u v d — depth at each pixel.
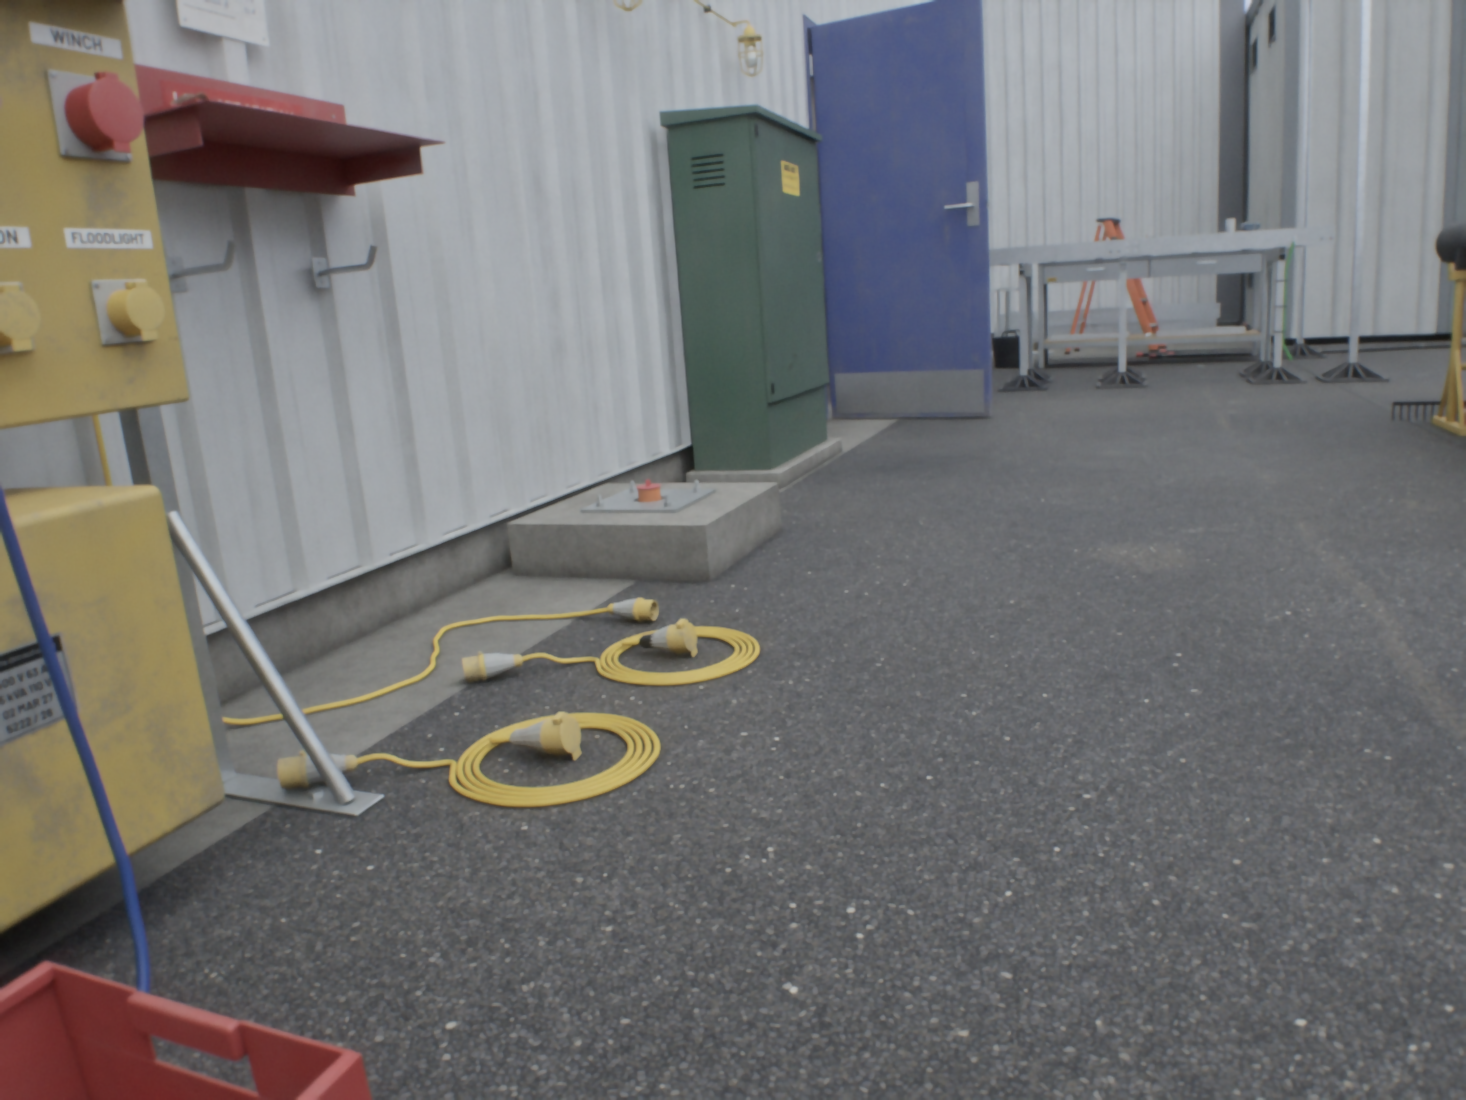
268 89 1.890
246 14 1.831
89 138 1.131
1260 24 9.504
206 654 1.465
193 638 1.443
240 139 1.784
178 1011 0.647
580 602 2.355
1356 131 7.990
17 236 1.077
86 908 1.180
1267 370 5.989
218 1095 0.665
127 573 1.083
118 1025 0.688
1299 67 8.002
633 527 2.490
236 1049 0.633
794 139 3.784
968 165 4.898
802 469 3.845
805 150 3.916
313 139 1.853
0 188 1.056
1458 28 7.530
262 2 1.865
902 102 4.982
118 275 1.198
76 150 1.133
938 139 4.939
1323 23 7.877
